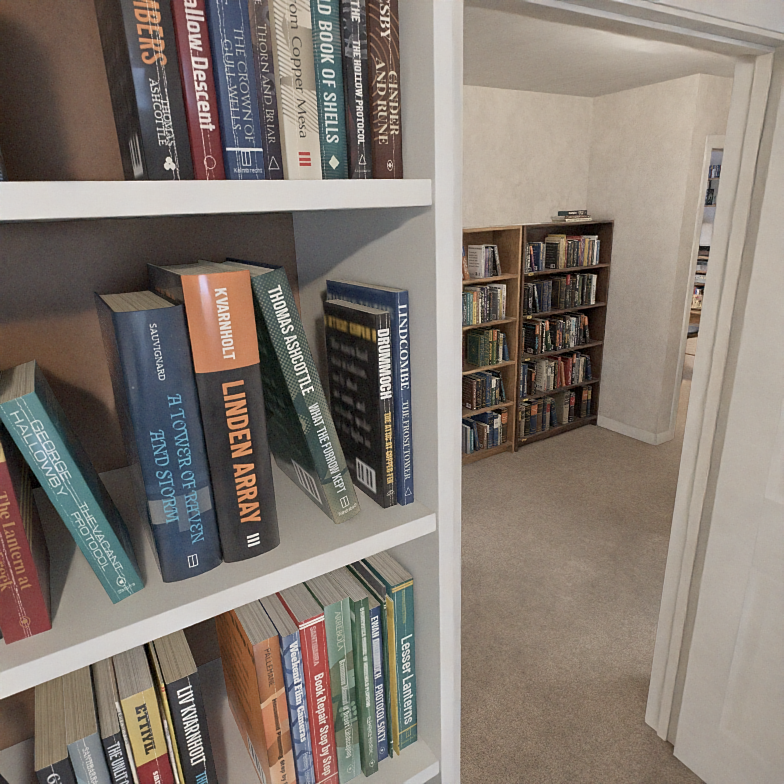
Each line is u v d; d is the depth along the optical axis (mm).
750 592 1469
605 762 1787
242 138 386
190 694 479
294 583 466
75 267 583
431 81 418
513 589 2611
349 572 627
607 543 2935
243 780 617
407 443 530
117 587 420
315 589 560
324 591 556
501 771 1771
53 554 489
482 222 3739
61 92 541
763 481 1382
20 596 382
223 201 362
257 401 443
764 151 1282
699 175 3589
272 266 446
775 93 1242
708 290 1452
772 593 1417
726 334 1424
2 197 302
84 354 607
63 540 510
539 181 3913
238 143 386
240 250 668
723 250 1401
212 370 416
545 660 2196
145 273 619
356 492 576
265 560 468
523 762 1797
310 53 397
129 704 443
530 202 3917
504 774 1762
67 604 424
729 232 1381
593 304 4130
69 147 555
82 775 445
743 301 1384
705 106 3450
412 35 426
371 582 596
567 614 2438
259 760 590
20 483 405
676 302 3801
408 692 626
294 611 533
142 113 355
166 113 362
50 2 520
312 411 471
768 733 1496
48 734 458
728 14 1047
